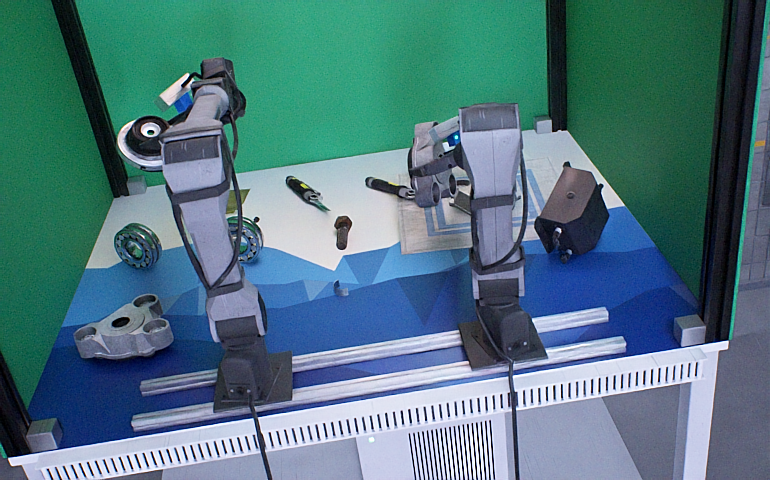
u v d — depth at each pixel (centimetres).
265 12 196.9
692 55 134.1
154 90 202.9
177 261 179.9
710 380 142.2
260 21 197.8
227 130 210.2
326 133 213.7
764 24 110.6
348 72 206.4
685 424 148.0
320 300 160.6
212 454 132.1
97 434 134.0
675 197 150.4
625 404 249.7
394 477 187.0
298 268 171.8
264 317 131.5
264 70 203.7
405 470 186.3
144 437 132.6
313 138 213.9
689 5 132.4
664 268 157.1
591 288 154.1
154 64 199.8
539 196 187.1
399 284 162.4
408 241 176.2
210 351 150.2
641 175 166.3
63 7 188.0
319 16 198.8
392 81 208.9
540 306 151.0
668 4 140.4
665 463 228.1
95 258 185.1
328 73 205.9
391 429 133.8
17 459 131.8
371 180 198.2
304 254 176.5
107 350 148.1
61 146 178.4
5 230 143.8
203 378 140.5
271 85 205.8
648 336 140.2
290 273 170.4
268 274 171.0
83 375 148.1
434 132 152.4
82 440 133.2
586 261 162.1
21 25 166.0
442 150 167.3
